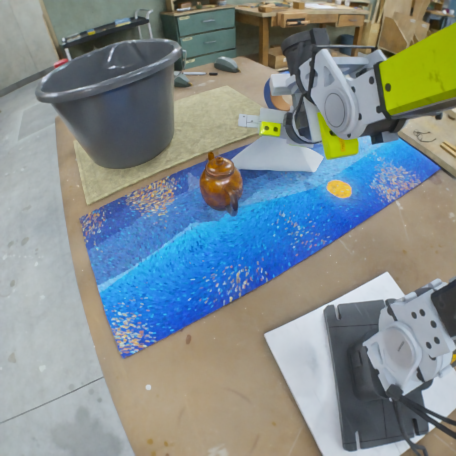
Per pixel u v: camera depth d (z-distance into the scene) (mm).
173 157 642
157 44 574
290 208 522
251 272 443
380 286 404
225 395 334
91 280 452
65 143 754
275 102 724
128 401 330
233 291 424
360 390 286
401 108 153
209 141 674
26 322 1217
